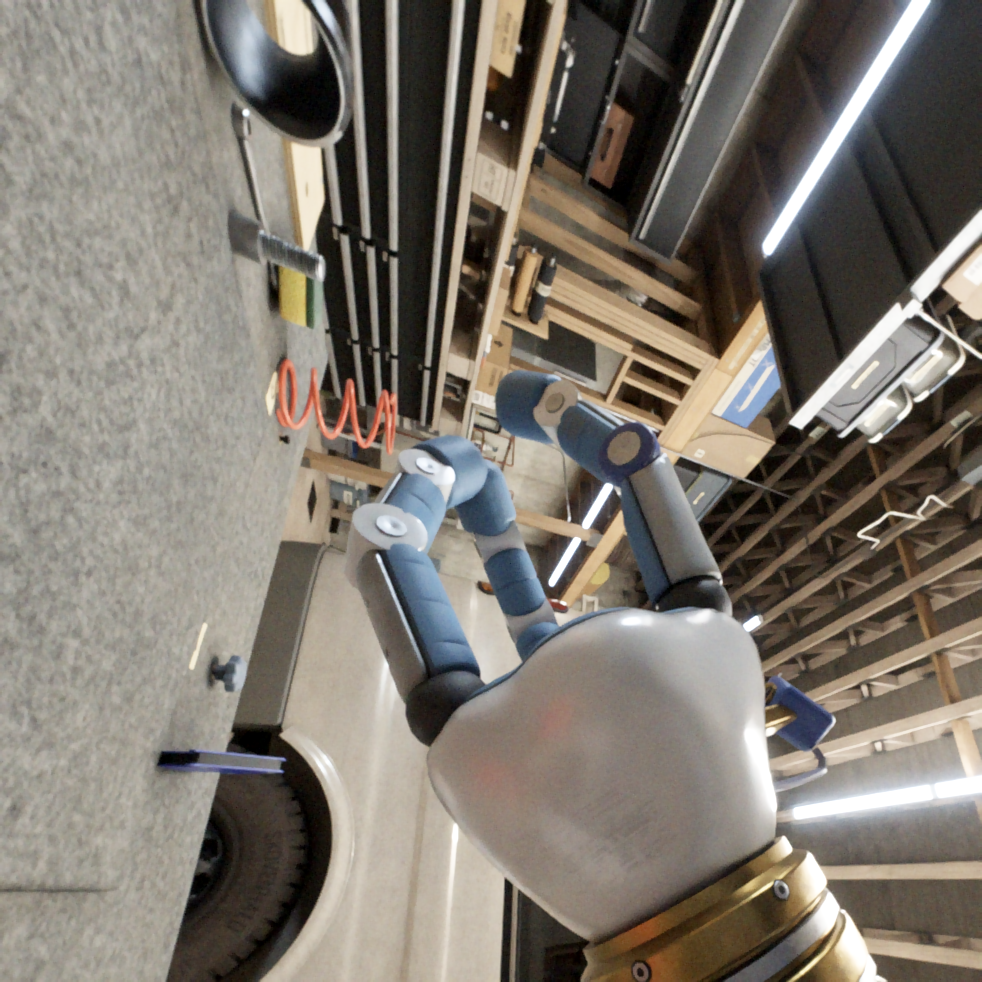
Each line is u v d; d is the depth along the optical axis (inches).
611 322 117.04
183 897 19.35
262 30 14.65
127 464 11.74
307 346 26.29
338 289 71.75
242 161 16.01
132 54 10.09
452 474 5.80
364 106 50.13
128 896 15.10
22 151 7.93
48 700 10.20
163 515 13.71
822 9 105.27
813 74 109.46
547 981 129.83
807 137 115.32
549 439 6.23
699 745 3.61
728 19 92.55
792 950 3.36
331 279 70.19
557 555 249.21
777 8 91.64
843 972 3.40
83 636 10.97
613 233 128.56
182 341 13.45
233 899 53.66
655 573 4.84
